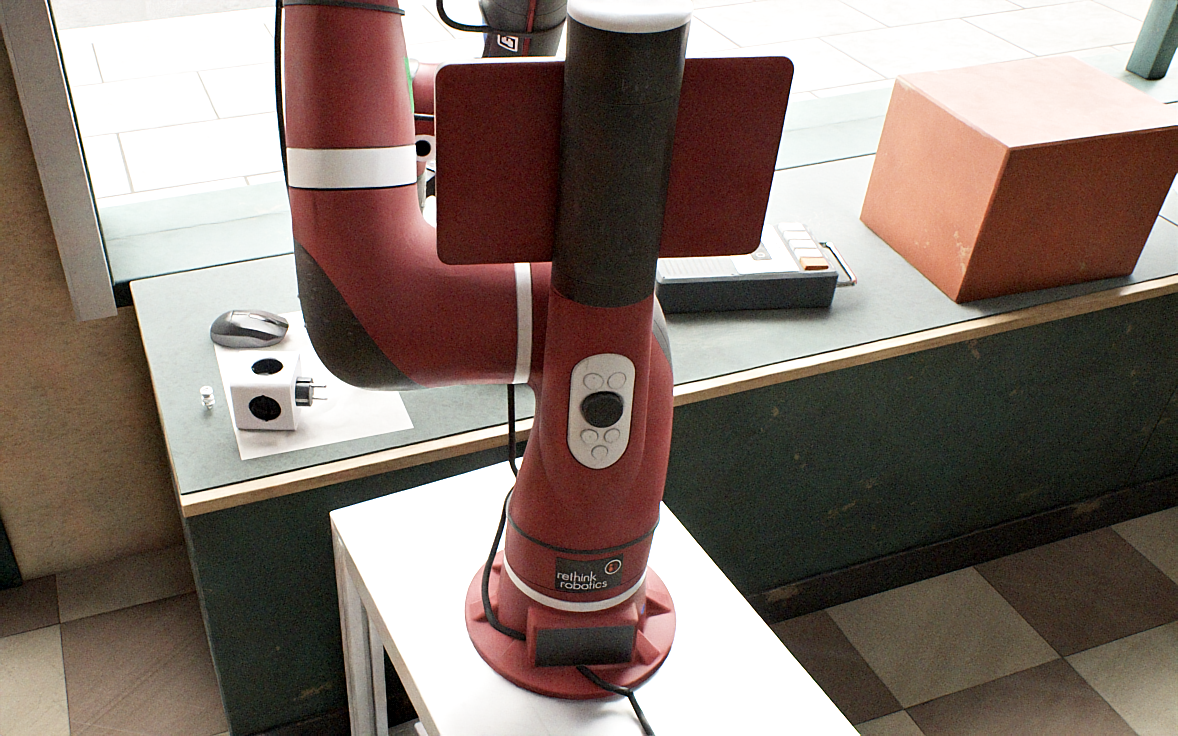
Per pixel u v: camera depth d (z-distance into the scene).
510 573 1.035
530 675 1.037
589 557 0.966
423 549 1.180
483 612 1.087
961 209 1.527
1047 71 1.623
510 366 0.930
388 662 1.565
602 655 1.035
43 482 1.795
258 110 3.450
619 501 0.943
